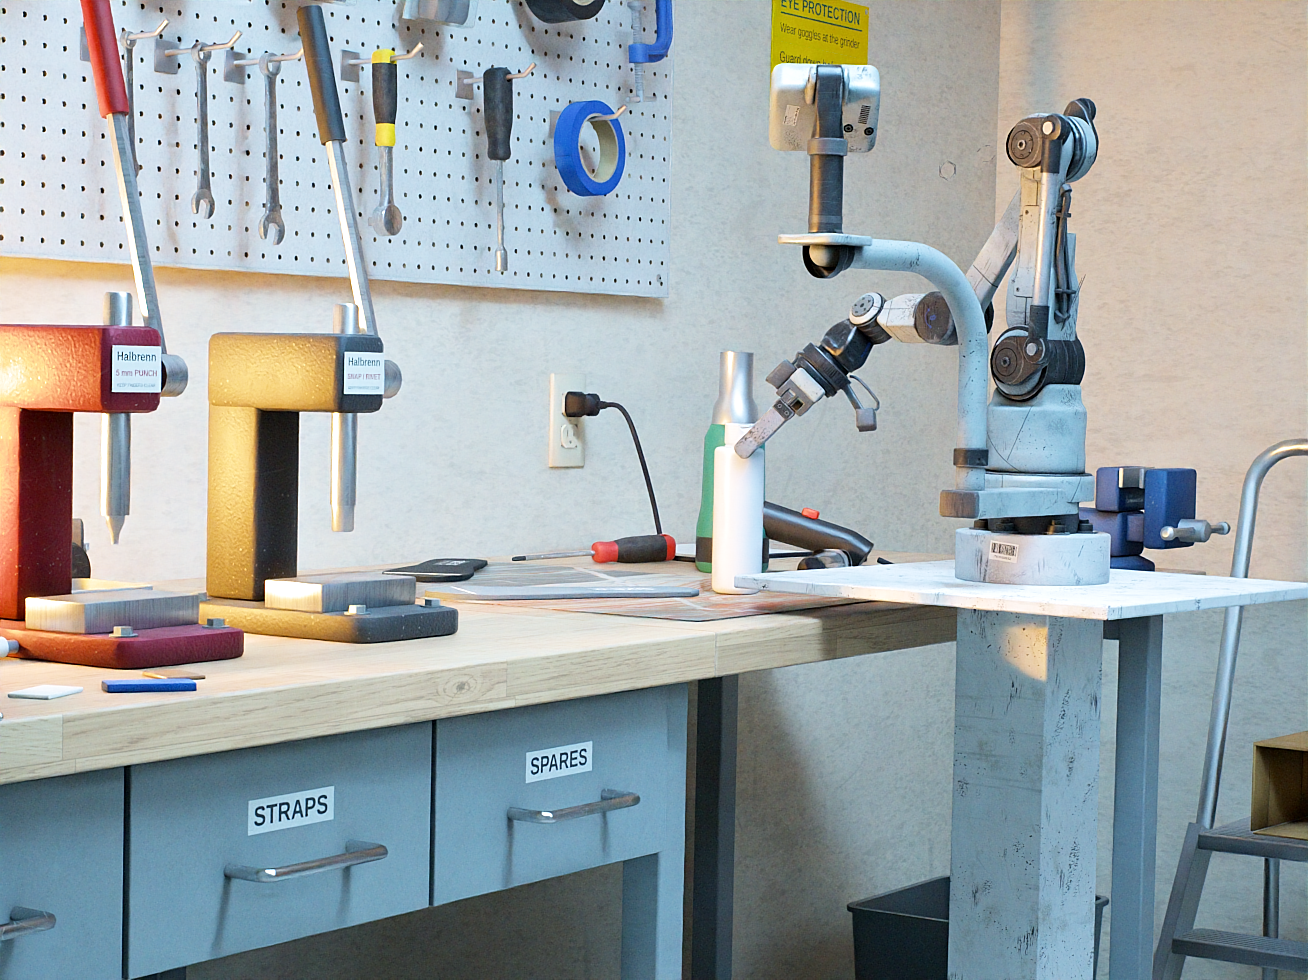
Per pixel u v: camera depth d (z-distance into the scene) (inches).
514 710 83.83
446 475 123.21
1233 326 158.56
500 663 81.49
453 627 88.19
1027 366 97.92
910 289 158.53
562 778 86.10
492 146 120.29
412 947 122.67
